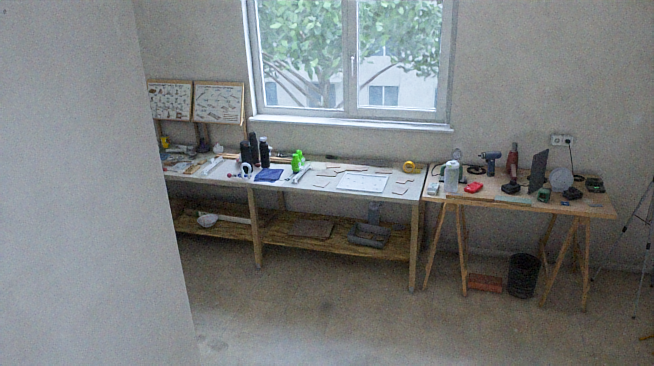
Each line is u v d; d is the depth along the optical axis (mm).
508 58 3274
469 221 3863
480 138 3558
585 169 3430
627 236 3535
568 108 3293
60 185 530
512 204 3070
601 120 3258
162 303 744
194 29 3849
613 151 3318
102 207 599
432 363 2944
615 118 3224
